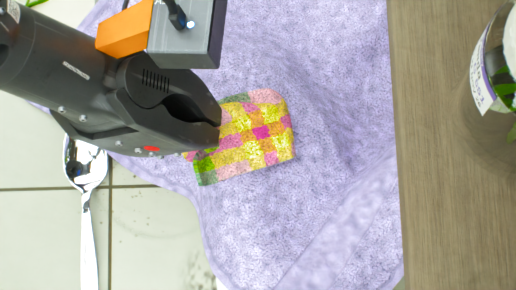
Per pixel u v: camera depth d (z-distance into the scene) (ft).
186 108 2.735
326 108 3.040
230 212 2.860
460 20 1.881
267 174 2.895
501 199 1.793
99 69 2.486
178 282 3.065
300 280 2.766
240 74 2.966
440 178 1.803
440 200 1.792
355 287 2.802
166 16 2.306
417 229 1.779
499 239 1.774
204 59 2.296
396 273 2.813
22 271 3.075
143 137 2.625
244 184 2.871
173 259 3.083
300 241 2.831
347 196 2.886
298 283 2.765
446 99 1.841
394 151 2.895
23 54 2.332
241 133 2.861
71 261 3.083
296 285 2.765
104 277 3.070
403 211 1.808
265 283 2.771
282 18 3.269
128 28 2.399
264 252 2.791
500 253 1.767
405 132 1.825
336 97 3.143
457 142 1.820
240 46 3.067
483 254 1.767
